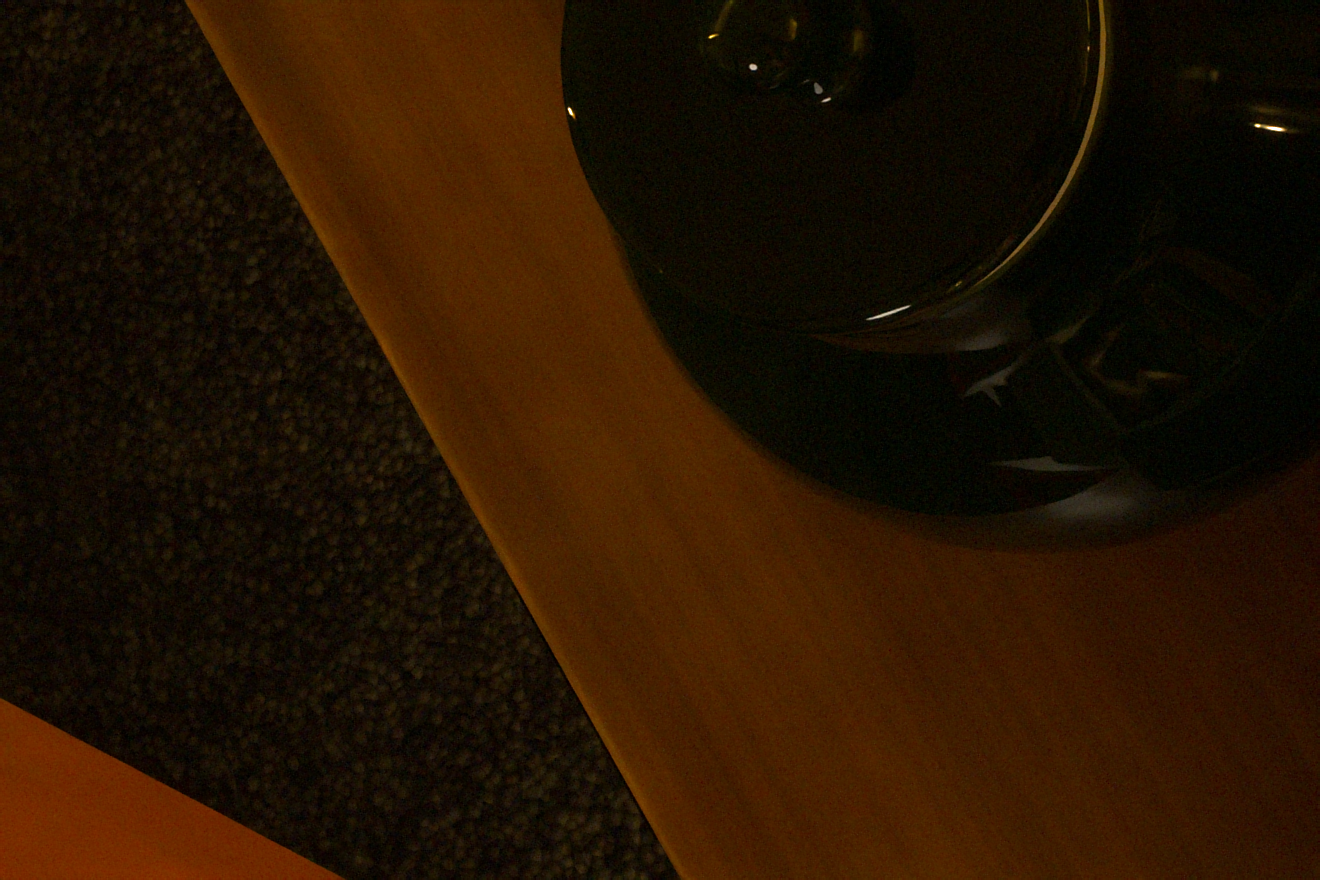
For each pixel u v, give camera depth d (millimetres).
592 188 306
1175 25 305
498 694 1241
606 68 305
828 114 296
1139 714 377
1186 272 313
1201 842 374
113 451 1306
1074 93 288
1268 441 328
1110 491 329
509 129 407
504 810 1241
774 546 394
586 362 403
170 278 1295
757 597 395
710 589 397
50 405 1317
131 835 71
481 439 409
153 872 70
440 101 411
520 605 1237
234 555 1285
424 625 1253
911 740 388
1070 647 380
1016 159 289
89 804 71
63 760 74
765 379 333
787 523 393
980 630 384
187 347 1292
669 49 302
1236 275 315
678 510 399
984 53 290
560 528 405
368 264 415
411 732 1256
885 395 324
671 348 347
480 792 1244
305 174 418
